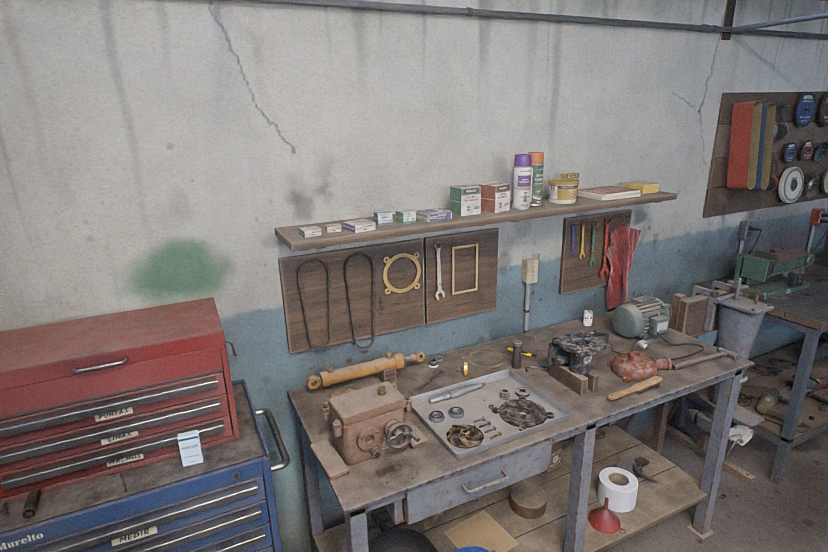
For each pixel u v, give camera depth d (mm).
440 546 1952
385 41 1686
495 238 2082
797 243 3134
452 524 2055
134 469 1346
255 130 1586
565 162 2160
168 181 1519
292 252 1746
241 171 1601
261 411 1753
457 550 1920
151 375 1305
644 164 2369
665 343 2150
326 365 1926
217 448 1423
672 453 2780
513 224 2130
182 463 1365
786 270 2527
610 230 2360
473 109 1899
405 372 1963
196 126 1511
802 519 2319
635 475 2287
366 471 1426
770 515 2346
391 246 1883
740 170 2474
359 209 1810
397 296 1954
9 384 1170
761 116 2451
